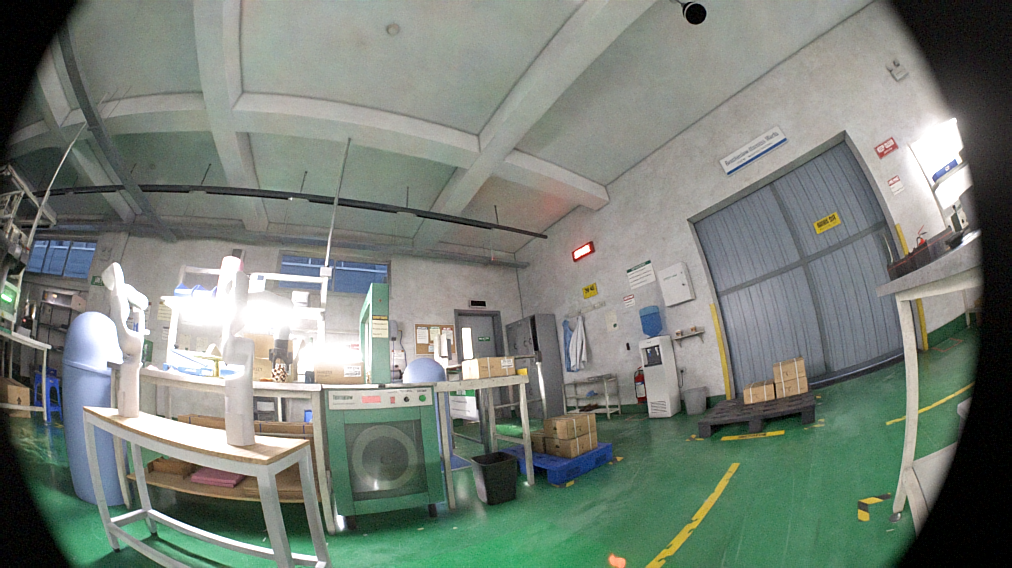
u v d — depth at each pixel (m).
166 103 1.302
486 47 2.003
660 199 3.324
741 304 2.531
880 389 0.613
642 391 3.236
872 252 1.054
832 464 0.496
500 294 5.840
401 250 4.637
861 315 1.174
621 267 3.892
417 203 4.259
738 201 2.546
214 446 0.483
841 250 1.414
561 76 2.064
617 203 3.979
